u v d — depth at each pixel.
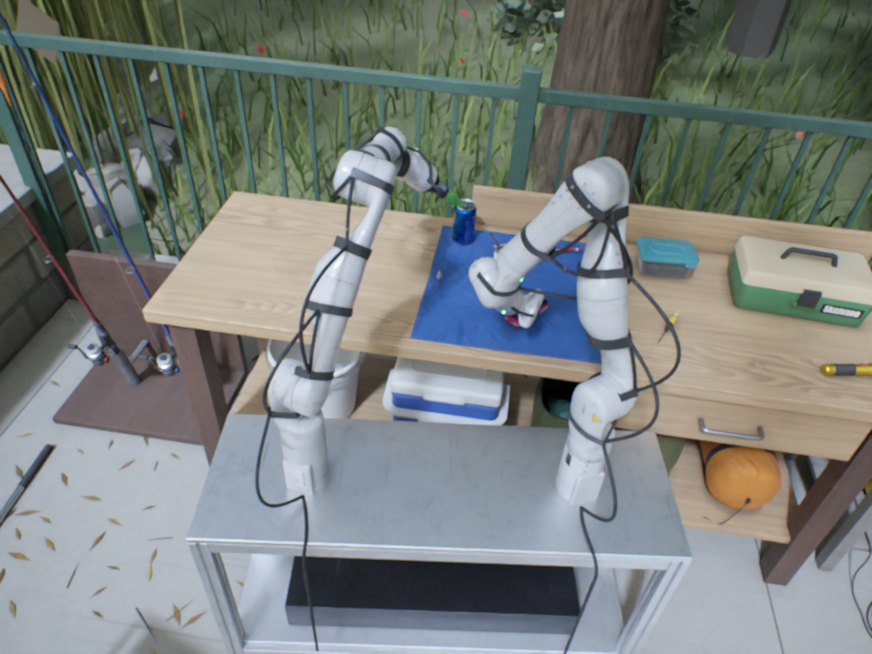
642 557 1.371
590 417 1.280
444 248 1.897
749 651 1.888
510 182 2.222
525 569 1.773
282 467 1.488
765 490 1.881
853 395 1.531
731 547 2.139
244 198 2.049
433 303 1.705
